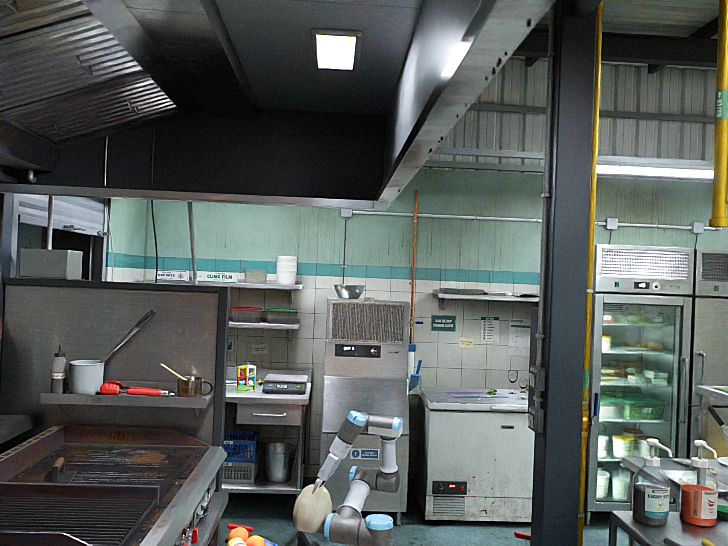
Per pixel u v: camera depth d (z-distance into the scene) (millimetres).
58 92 2233
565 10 2480
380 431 2240
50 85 2172
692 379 4582
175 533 1990
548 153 2535
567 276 2473
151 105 2638
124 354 2973
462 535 4354
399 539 4244
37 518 2035
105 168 2835
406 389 4592
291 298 5063
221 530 4274
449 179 5248
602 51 4550
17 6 1602
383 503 4432
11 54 1881
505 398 4743
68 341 2961
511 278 5269
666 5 4235
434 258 5237
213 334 2995
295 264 4989
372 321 4667
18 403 2947
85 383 2812
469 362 5246
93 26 1850
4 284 2961
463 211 5252
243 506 4732
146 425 2976
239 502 4812
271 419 4463
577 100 2480
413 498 5057
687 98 5398
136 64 2195
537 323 2617
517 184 5277
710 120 5365
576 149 2479
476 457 4513
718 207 1534
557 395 2468
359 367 4669
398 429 2223
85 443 2886
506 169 5273
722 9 1543
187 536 2242
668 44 4575
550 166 2537
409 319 4691
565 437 2469
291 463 4649
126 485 2254
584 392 2529
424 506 4553
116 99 2457
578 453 2471
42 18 1734
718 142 1539
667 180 5384
